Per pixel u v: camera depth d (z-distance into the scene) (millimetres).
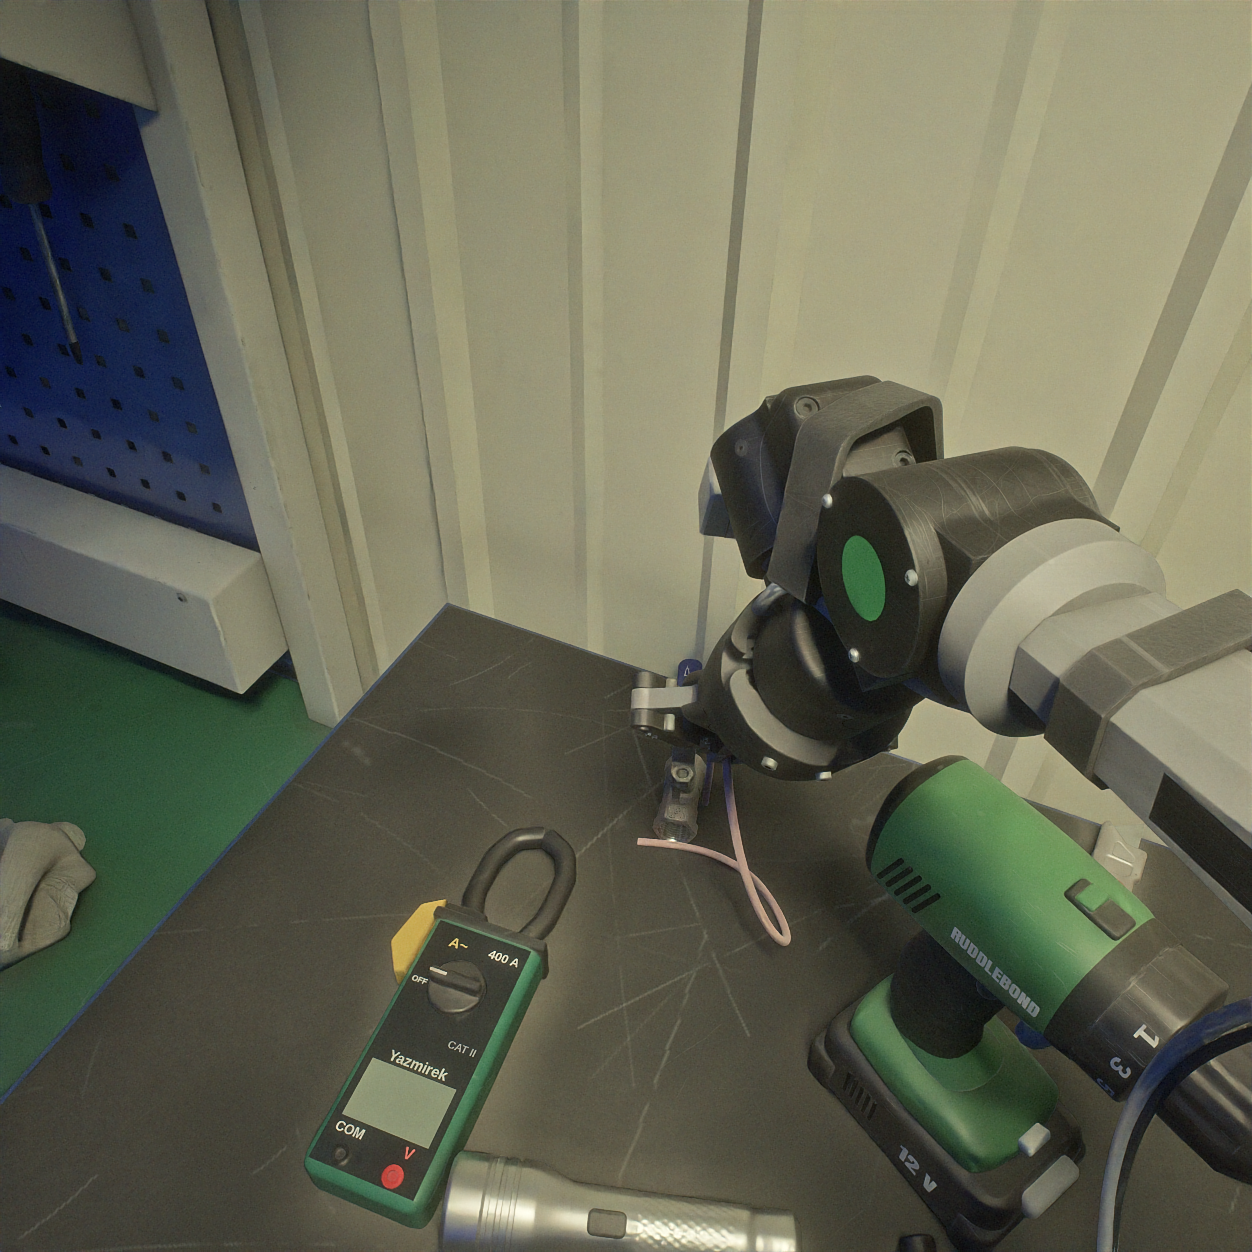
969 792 422
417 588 893
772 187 532
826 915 630
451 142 612
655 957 608
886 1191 516
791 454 332
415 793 693
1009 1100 485
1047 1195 474
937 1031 479
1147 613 231
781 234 547
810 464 320
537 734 733
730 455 359
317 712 962
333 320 741
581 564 785
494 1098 546
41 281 761
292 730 968
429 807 684
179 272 694
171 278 701
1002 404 568
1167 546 579
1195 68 440
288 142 662
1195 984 365
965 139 495
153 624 865
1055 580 232
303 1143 528
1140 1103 280
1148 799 203
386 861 653
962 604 244
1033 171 491
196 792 914
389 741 726
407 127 600
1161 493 545
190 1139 529
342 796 690
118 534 859
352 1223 502
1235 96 440
